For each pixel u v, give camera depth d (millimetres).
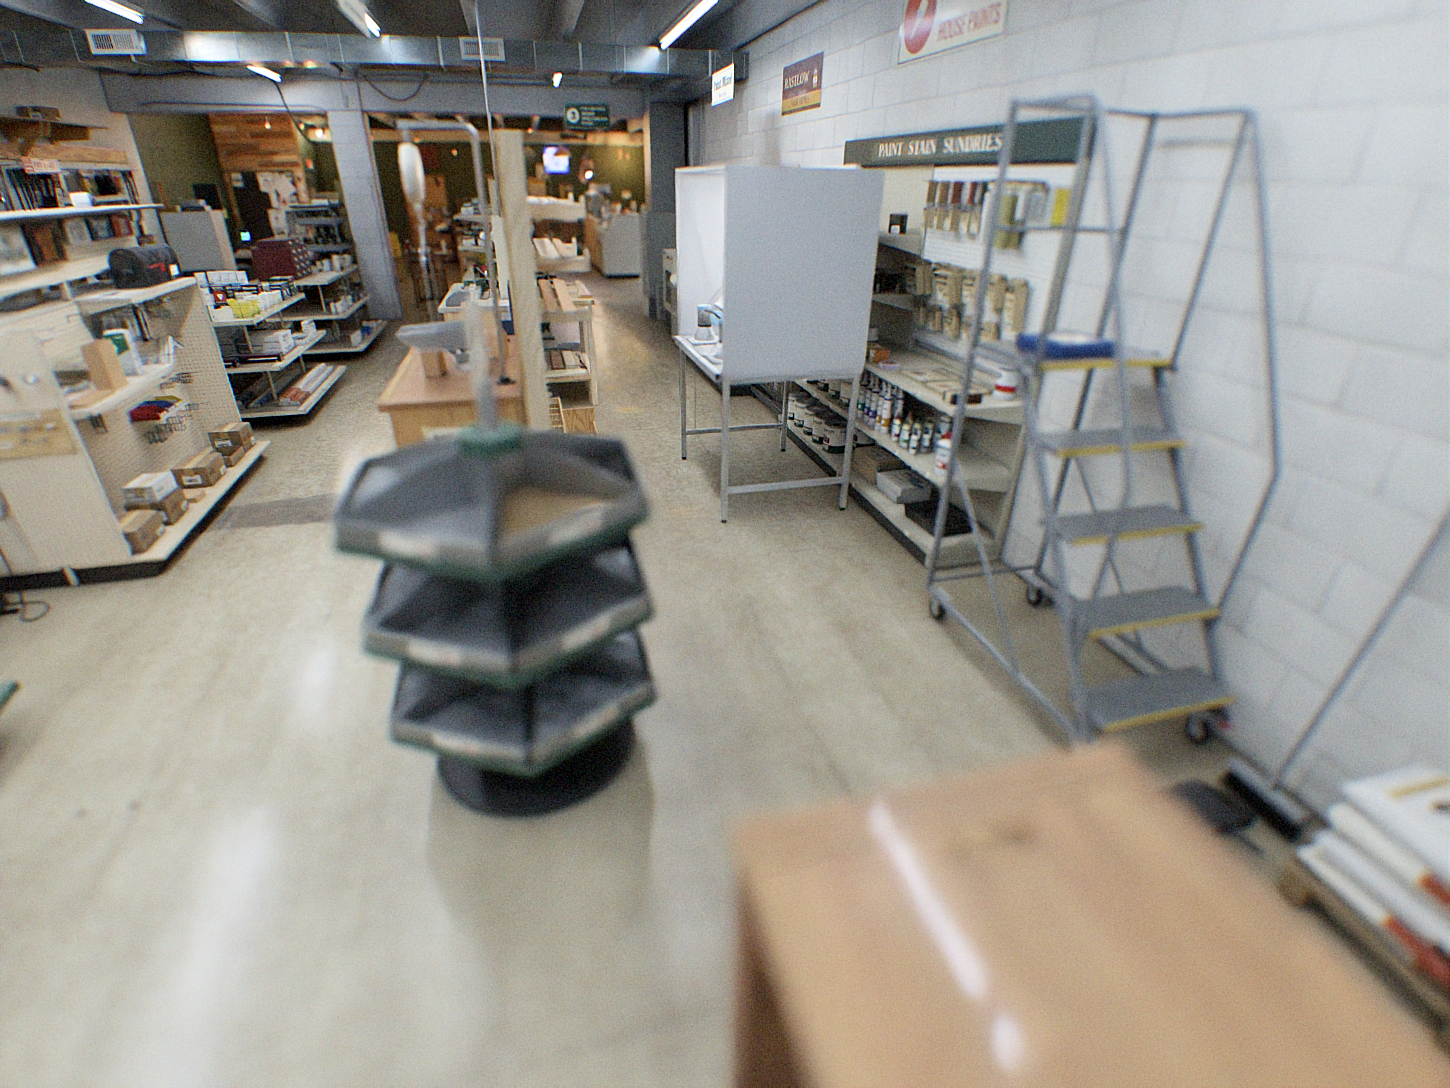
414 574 2122
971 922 890
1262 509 2179
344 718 2530
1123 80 2568
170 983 1660
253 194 11202
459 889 1925
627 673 2165
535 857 2025
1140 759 2405
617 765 2323
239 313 5110
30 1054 1496
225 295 5622
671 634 3043
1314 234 1991
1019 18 3047
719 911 1883
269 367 5215
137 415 3867
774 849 988
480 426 1917
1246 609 2354
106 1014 1585
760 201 3240
